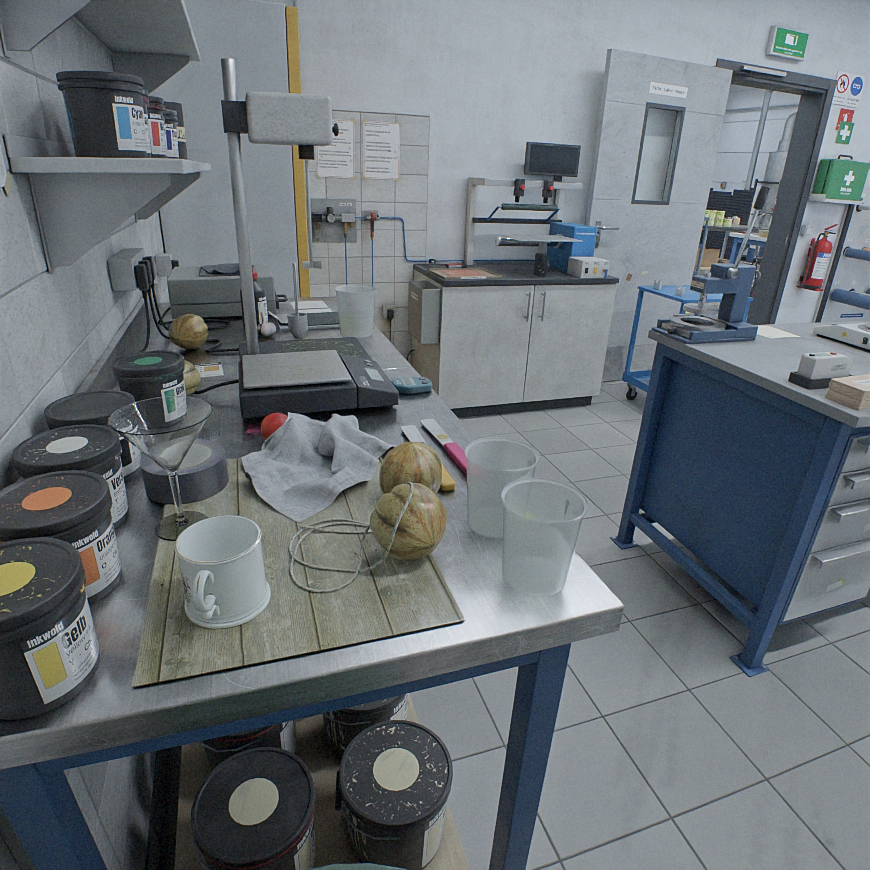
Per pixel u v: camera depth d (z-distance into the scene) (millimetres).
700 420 1876
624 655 1757
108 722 492
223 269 1826
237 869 856
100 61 1415
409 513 670
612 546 2286
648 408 2054
